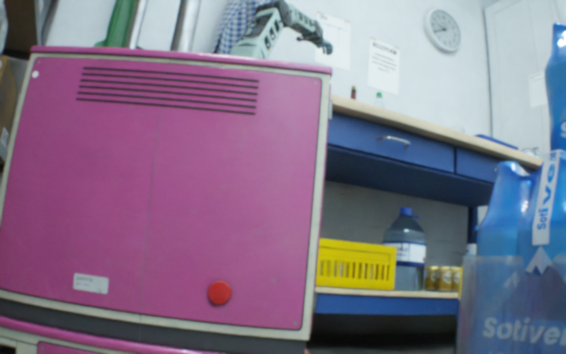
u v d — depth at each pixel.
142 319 0.654
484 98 2.890
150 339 0.653
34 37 1.550
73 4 1.856
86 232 0.666
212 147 0.704
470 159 1.915
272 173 0.705
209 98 0.718
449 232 2.598
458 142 1.857
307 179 0.707
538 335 0.498
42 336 0.625
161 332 0.657
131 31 1.207
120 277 0.659
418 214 2.512
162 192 0.686
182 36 0.785
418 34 2.705
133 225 0.674
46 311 0.646
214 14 2.147
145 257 0.668
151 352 0.634
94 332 0.648
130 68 0.717
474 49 2.922
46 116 0.692
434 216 2.562
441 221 2.580
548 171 0.553
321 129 0.726
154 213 0.680
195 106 0.714
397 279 1.816
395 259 1.756
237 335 0.665
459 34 2.836
